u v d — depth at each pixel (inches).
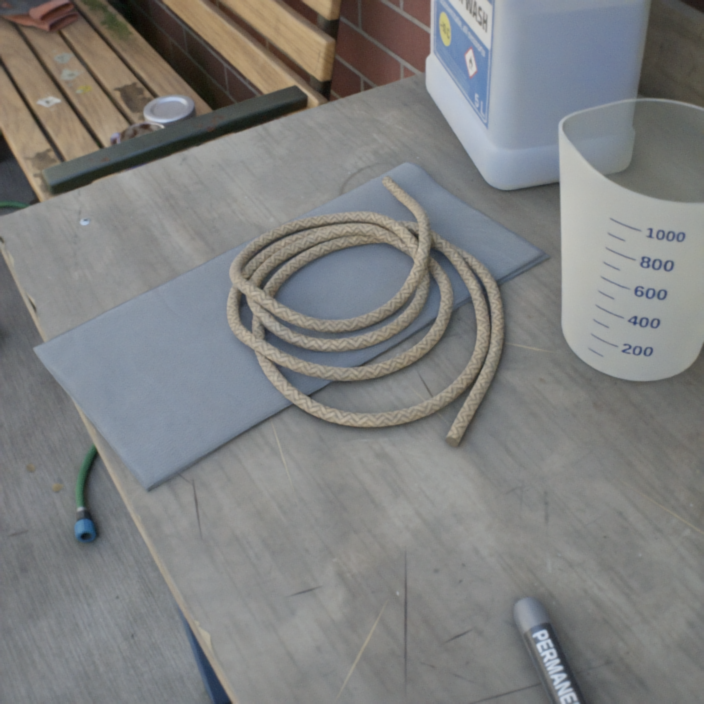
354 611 20.13
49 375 73.09
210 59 79.70
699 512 21.47
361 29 54.54
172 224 30.05
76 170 49.36
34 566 60.63
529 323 26.21
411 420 23.70
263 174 31.79
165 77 71.29
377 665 19.19
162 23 87.85
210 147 33.14
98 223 30.28
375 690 18.79
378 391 24.64
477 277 27.46
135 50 74.87
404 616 19.99
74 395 24.82
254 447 23.48
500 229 29.01
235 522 21.90
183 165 32.41
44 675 54.97
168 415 24.20
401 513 21.91
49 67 73.91
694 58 31.60
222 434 23.65
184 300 27.31
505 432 23.49
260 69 58.02
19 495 64.84
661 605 19.80
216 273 28.11
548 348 25.49
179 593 20.60
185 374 25.22
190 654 55.89
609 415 23.72
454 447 23.23
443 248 27.72
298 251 28.38
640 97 34.65
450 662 19.16
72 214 30.71
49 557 61.11
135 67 72.83
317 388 24.64
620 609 19.81
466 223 29.28
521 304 26.76
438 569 20.79
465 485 22.40
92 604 58.52
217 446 23.41
